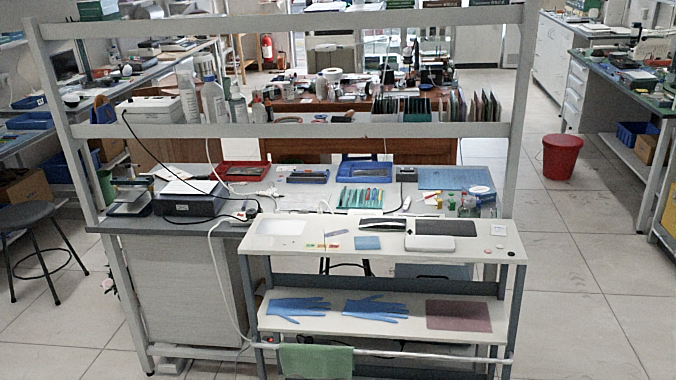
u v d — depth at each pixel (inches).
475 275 105.62
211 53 245.71
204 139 116.44
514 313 55.39
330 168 84.40
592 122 157.33
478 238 56.18
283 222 61.84
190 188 72.15
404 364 75.20
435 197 72.45
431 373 72.91
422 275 78.15
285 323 62.54
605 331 88.68
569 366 81.92
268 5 287.73
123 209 72.79
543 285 101.36
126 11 192.39
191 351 81.25
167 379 84.09
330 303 65.34
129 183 72.79
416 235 56.29
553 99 215.02
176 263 74.65
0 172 125.57
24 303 105.33
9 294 108.54
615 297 96.81
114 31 57.66
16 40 130.82
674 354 83.02
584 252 111.09
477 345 71.32
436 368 74.63
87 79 150.77
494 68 275.28
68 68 153.15
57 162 148.96
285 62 294.38
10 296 107.85
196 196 70.80
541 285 101.39
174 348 82.09
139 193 73.13
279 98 130.78
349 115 63.31
